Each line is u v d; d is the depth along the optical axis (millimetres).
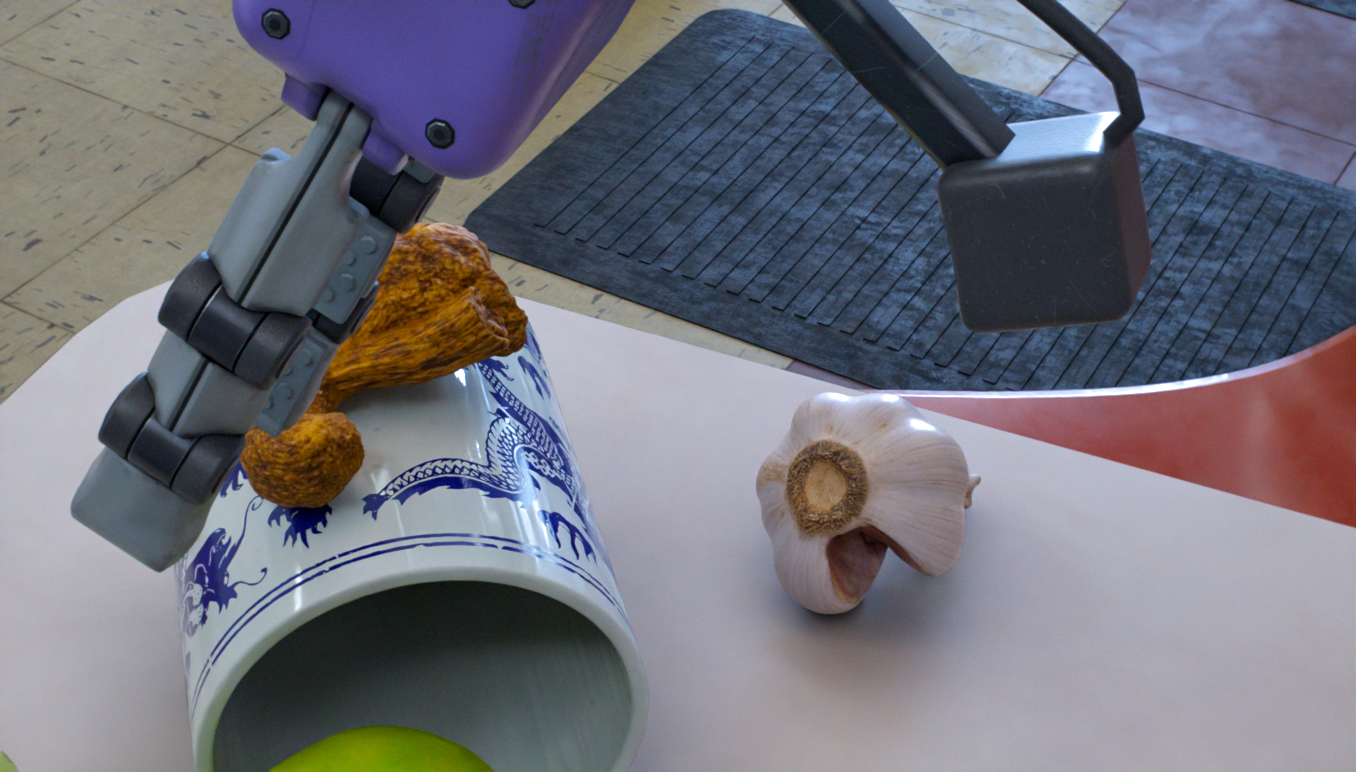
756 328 1940
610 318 1949
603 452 641
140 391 341
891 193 2114
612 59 2300
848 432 574
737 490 631
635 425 651
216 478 341
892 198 2108
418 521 467
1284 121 2260
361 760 454
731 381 670
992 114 313
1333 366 1105
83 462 628
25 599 584
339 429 457
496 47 293
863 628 589
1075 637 590
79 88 2211
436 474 480
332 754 458
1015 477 640
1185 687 577
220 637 468
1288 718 570
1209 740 563
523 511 481
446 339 483
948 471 568
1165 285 2015
